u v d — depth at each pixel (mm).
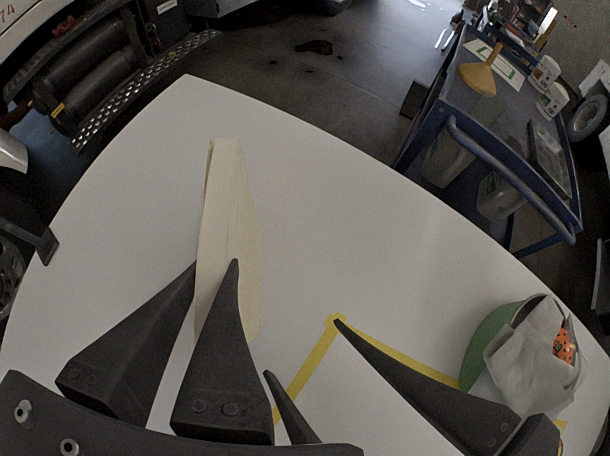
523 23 2852
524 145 510
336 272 362
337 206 398
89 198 370
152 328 84
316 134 446
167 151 414
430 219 404
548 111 572
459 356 325
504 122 530
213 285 141
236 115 451
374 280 361
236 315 98
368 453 266
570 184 478
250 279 253
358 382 308
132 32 790
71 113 778
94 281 321
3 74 440
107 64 828
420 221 401
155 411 264
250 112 455
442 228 400
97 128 875
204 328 87
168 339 96
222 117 448
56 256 324
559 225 382
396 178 426
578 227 399
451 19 2761
